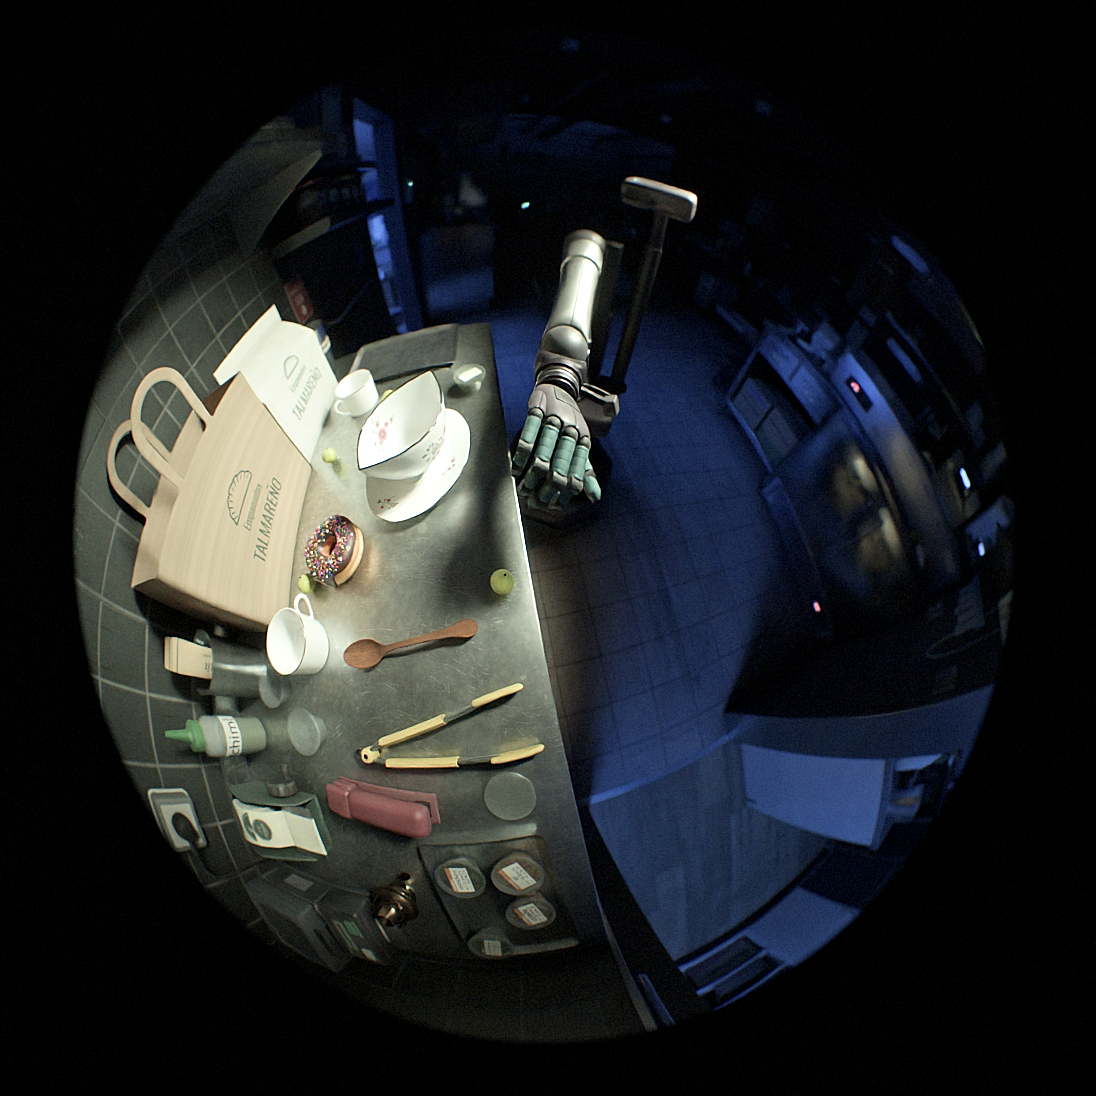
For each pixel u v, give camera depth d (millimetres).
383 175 731
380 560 368
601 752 999
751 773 859
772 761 744
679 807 870
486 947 113
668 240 2806
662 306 2848
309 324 439
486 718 298
